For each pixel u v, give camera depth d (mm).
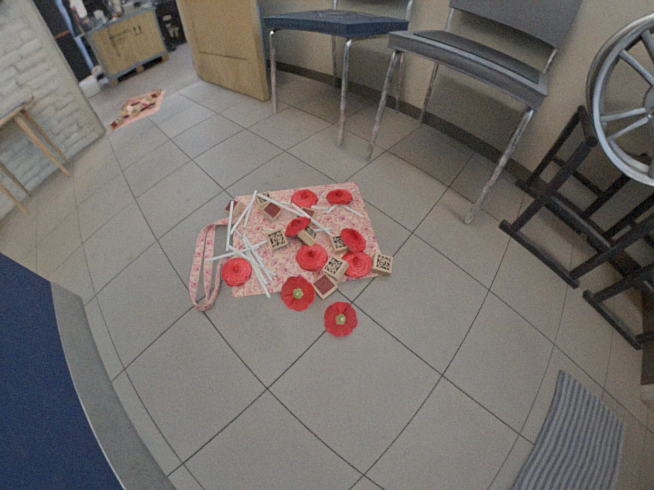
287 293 597
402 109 1124
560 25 365
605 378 422
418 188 831
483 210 787
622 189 530
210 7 884
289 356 532
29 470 124
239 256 661
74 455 204
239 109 1162
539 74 464
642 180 324
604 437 322
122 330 534
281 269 643
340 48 1093
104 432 303
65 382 305
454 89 866
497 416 429
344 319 558
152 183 855
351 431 439
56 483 143
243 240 666
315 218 735
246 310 590
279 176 854
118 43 1561
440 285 630
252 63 1014
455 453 393
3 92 517
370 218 752
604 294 502
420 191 823
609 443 308
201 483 350
